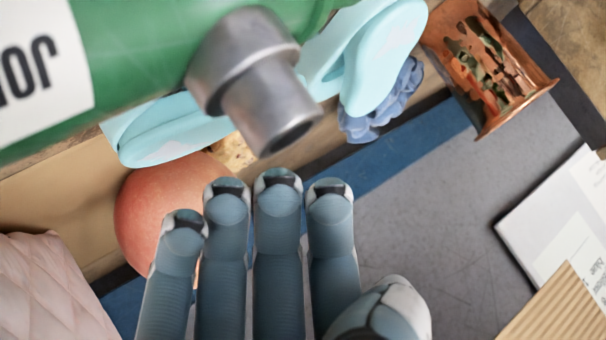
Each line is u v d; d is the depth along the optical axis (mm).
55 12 89
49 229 328
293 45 116
